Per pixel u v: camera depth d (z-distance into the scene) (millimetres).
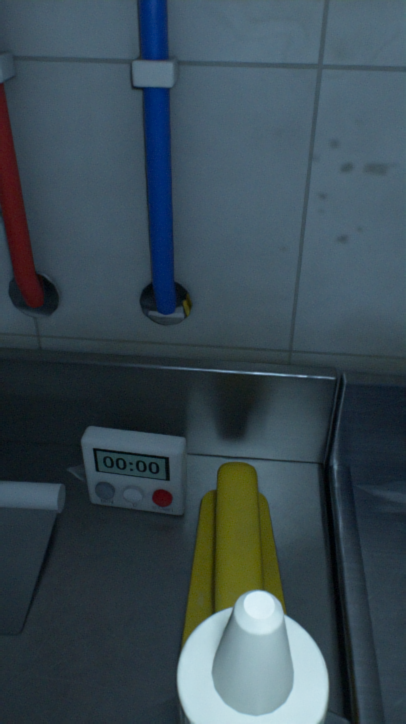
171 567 418
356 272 421
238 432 493
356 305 436
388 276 421
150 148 365
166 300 429
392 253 411
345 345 456
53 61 361
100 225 419
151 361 467
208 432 495
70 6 344
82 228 421
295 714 114
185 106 369
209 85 361
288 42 344
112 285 445
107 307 456
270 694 112
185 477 441
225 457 509
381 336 449
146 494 446
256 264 425
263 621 106
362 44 342
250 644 107
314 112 364
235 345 465
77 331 471
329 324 447
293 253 417
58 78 367
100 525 447
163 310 439
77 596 398
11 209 395
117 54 356
